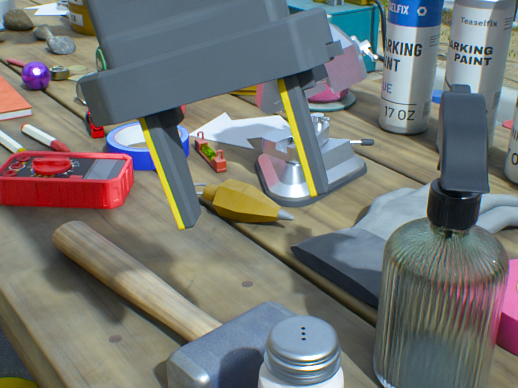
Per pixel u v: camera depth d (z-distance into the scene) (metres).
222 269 0.608
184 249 0.638
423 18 0.827
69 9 1.374
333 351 0.349
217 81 0.302
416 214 0.642
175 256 0.627
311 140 0.320
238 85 0.301
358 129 0.916
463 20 0.762
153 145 0.324
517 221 0.660
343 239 0.616
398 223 0.628
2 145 0.855
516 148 0.751
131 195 0.736
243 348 0.451
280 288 0.583
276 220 0.664
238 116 0.955
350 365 0.496
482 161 0.392
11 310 0.566
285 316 0.481
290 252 0.634
